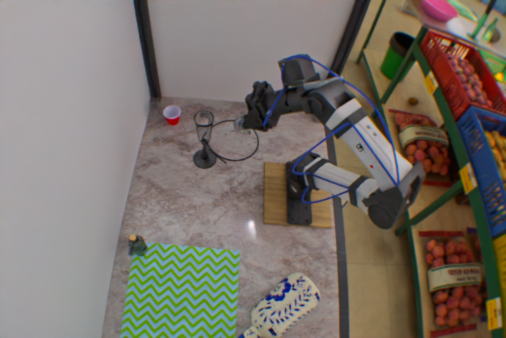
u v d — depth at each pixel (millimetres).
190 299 746
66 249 512
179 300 744
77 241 558
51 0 355
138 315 720
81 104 522
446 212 1511
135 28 751
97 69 567
